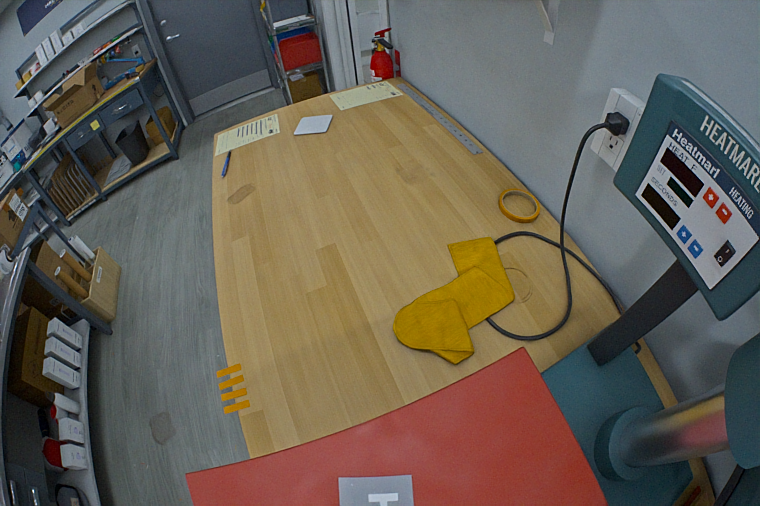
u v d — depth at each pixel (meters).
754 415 0.083
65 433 0.763
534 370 0.298
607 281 0.537
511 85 0.582
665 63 0.238
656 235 0.385
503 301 0.508
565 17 0.355
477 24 0.567
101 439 1.036
